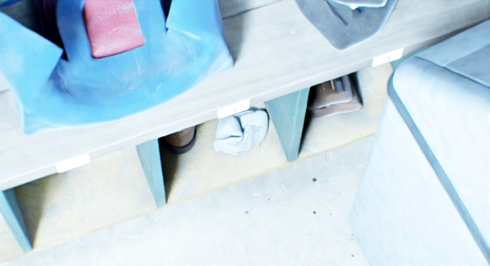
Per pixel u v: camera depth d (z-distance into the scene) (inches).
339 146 84.39
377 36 70.05
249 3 70.68
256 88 68.54
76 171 82.69
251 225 84.75
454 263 65.16
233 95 68.33
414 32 70.23
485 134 52.92
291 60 69.29
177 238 84.23
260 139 83.47
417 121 60.81
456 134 56.36
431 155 60.68
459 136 56.10
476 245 60.46
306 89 72.01
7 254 80.22
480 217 58.14
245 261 83.71
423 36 70.15
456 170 58.51
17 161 66.42
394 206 71.34
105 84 66.30
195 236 84.32
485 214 57.30
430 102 57.80
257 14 70.39
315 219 85.05
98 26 68.48
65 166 67.05
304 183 86.08
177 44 66.77
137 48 67.65
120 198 82.02
